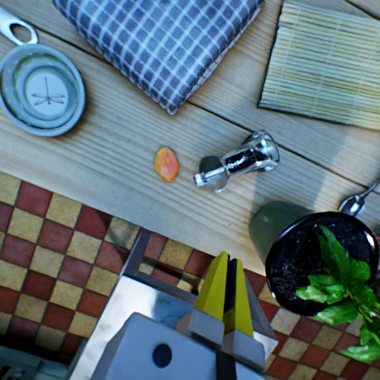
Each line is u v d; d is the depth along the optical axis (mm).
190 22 189
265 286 1225
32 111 254
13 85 244
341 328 1308
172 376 66
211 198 295
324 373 1378
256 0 196
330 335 1316
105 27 189
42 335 1233
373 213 309
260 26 253
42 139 270
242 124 276
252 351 95
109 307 506
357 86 265
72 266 1150
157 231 302
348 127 282
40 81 248
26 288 1168
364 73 261
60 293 1182
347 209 305
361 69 261
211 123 274
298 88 259
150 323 73
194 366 71
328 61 256
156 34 190
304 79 259
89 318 1222
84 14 186
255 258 317
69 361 1279
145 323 73
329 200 302
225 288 115
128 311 511
